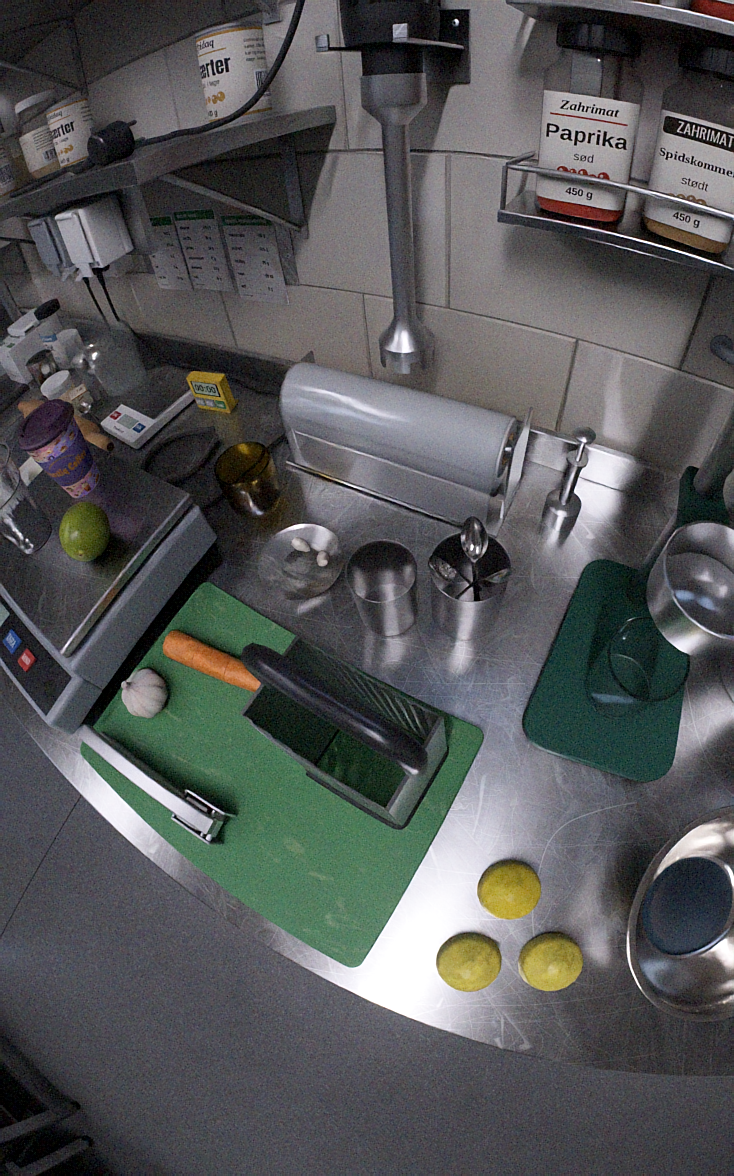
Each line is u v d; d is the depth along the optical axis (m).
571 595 0.524
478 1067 0.571
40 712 0.357
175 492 0.500
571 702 0.421
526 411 0.632
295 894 0.308
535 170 0.312
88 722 0.410
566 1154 0.322
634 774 0.367
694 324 0.436
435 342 0.614
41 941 0.652
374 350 0.671
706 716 0.415
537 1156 0.330
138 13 0.343
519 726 0.428
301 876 0.320
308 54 0.366
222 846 0.332
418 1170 0.313
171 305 0.791
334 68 0.373
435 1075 0.557
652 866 0.264
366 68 0.296
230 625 0.489
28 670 0.384
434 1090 0.522
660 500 0.602
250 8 0.329
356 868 0.328
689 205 0.277
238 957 0.767
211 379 0.707
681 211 0.290
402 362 0.530
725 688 0.433
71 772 0.368
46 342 0.842
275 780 0.380
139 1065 0.454
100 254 0.364
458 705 0.445
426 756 0.205
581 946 0.277
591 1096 0.464
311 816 0.359
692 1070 0.159
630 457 0.586
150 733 0.400
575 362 0.542
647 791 0.372
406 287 0.478
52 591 0.408
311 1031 0.639
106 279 0.817
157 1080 0.432
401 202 0.403
